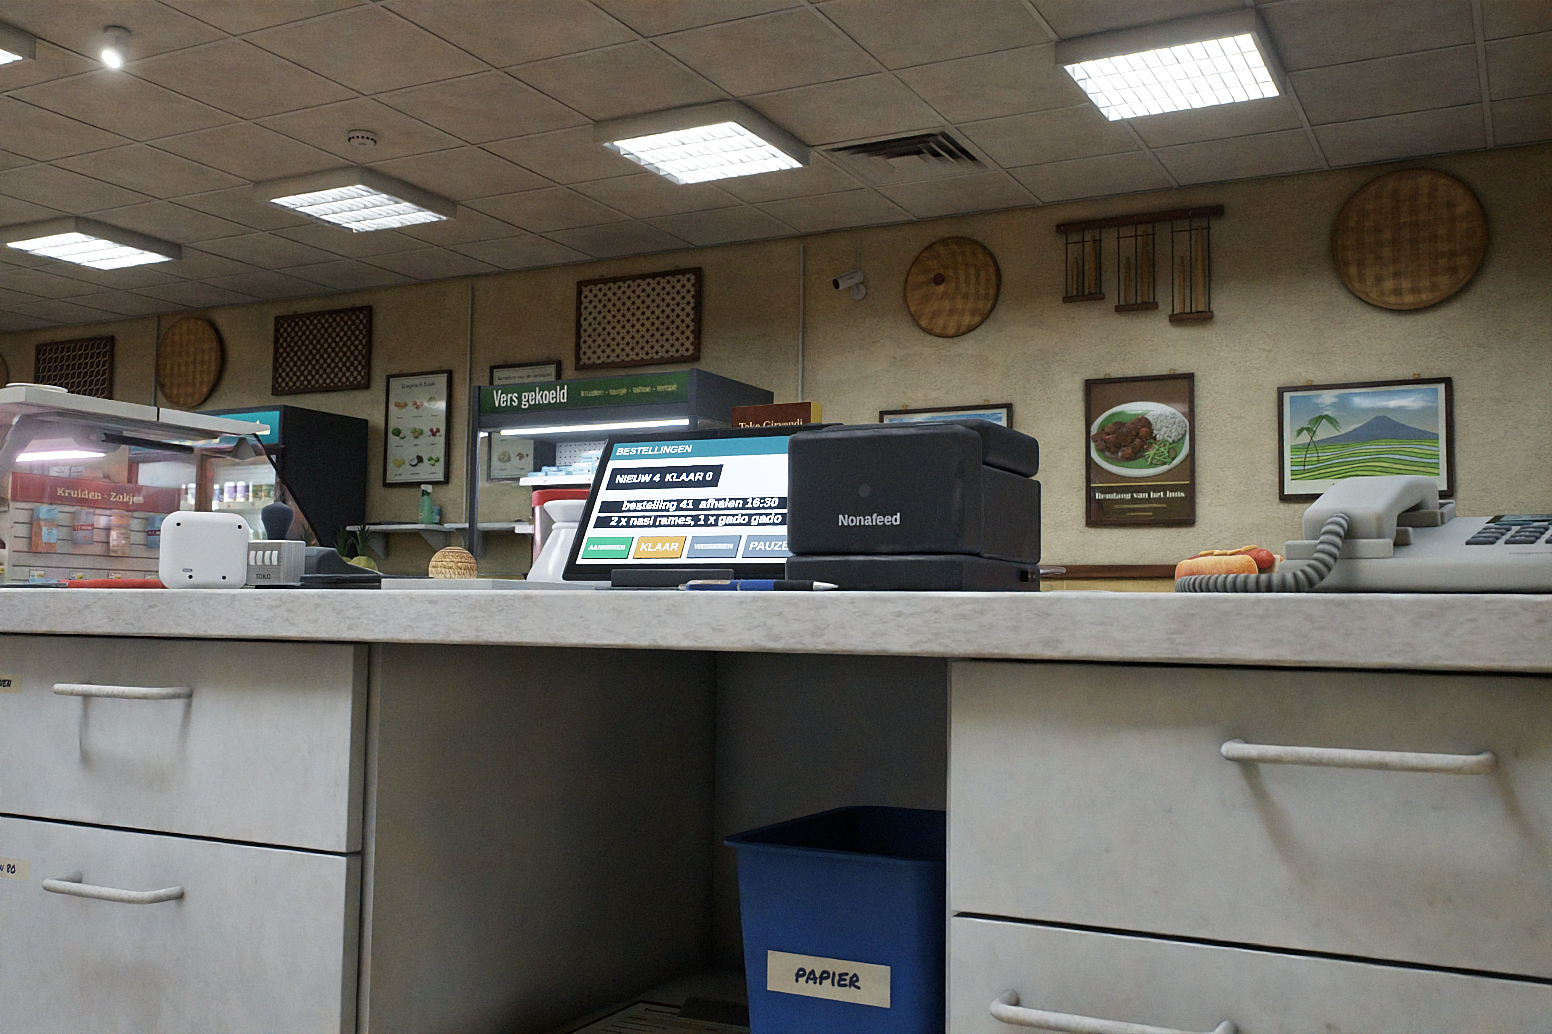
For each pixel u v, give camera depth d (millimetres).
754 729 1613
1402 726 795
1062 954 872
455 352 8067
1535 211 5601
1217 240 6158
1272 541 5963
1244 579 870
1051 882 879
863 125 5519
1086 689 877
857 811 1267
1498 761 772
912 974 1003
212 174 6257
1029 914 884
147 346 9256
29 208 6832
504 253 7548
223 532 1386
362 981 1150
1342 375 5884
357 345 8392
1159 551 6175
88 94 5312
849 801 1553
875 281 6893
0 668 1356
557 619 1033
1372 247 5858
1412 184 5801
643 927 1495
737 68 4966
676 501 1338
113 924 1259
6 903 1327
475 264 7793
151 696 1206
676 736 1561
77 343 9543
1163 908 847
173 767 1239
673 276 7410
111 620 1252
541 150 5872
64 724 1308
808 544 1084
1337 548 863
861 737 1552
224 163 6102
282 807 1177
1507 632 752
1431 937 780
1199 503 6112
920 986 1003
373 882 1153
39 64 5025
